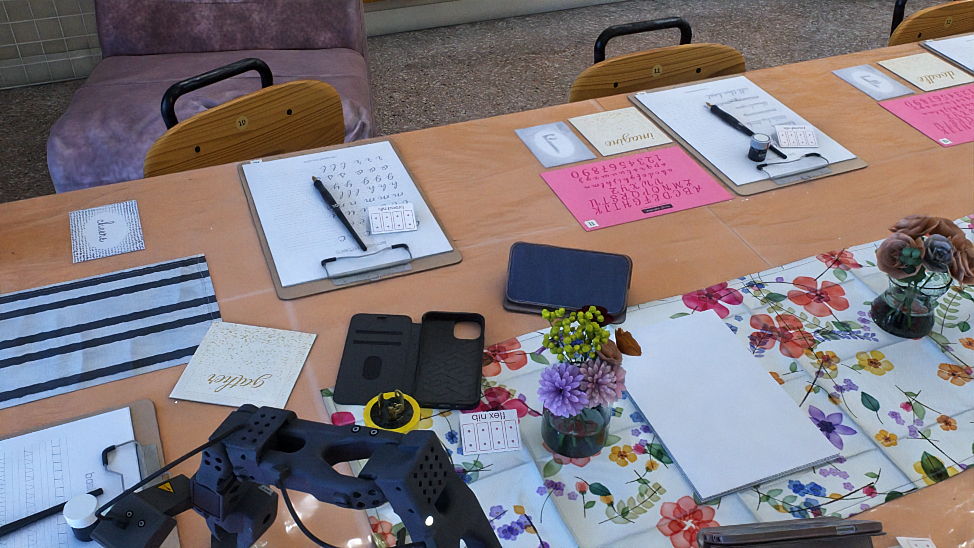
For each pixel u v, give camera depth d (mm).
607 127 1473
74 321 1071
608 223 1259
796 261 1201
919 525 874
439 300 1121
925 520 879
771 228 1263
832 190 1345
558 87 3249
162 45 2368
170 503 681
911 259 1000
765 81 1626
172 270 1152
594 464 921
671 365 1030
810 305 1130
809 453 933
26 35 3065
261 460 645
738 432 953
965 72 1678
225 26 2386
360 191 1298
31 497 865
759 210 1298
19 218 1234
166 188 1301
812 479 913
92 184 1932
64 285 1123
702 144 1431
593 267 1096
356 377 1006
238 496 707
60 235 1206
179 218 1244
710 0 3944
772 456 928
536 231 1242
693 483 898
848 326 1101
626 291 1091
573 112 1515
